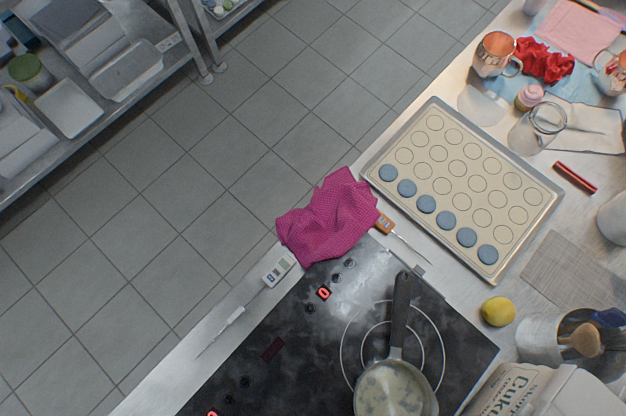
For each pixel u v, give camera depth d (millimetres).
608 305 850
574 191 937
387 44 2185
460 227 902
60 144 1700
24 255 1782
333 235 869
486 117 999
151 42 1882
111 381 1614
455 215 911
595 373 713
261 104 2052
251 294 853
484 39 1004
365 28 2220
